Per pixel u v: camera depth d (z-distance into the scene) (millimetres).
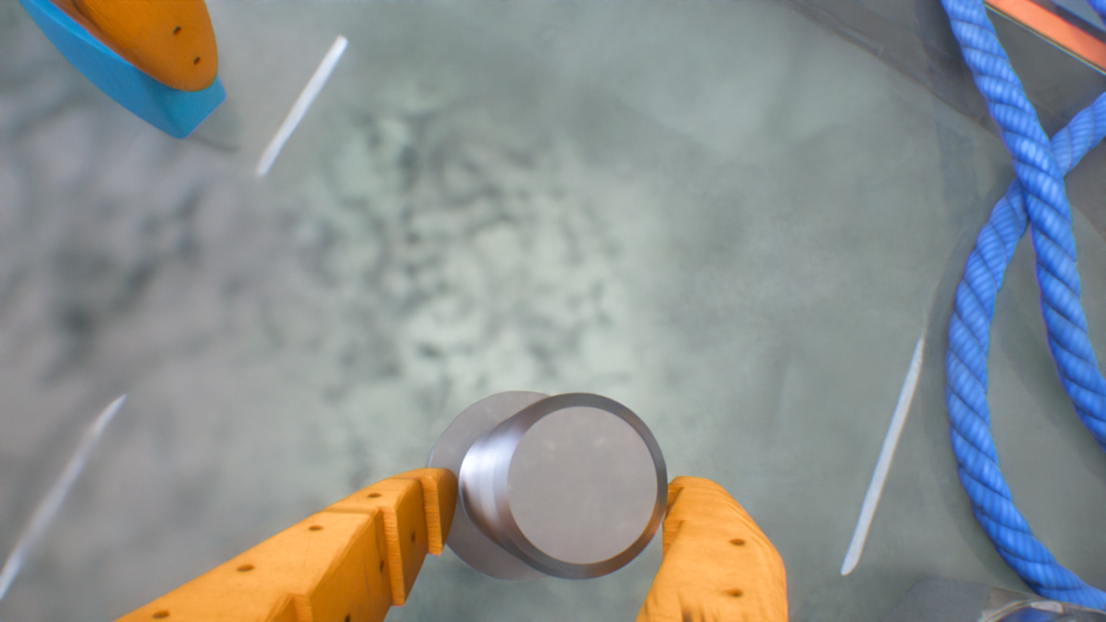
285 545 87
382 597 96
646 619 71
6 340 136
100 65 130
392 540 97
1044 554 152
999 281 164
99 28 97
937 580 148
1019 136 167
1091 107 176
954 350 162
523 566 123
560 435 83
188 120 145
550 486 82
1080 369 162
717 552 83
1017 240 169
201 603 76
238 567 83
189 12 107
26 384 135
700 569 79
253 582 79
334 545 87
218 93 148
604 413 85
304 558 84
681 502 95
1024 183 166
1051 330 164
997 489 153
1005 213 169
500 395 128
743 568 79
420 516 105
